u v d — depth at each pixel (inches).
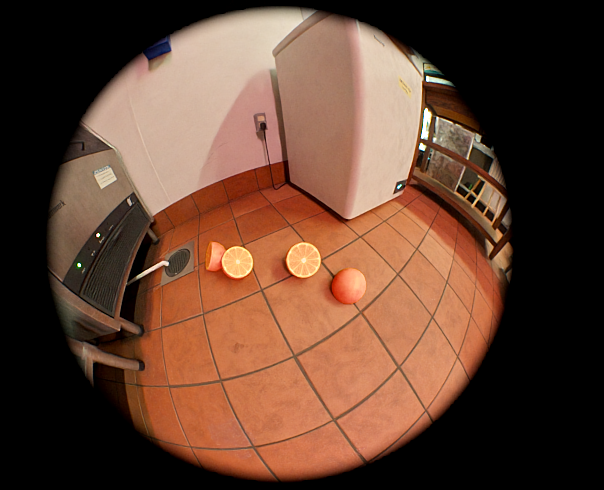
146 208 20.30
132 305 13.67
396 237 17.31
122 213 12.45
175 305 14.21
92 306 4.09
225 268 14.27
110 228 9.44
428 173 36.32
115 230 10.69
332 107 10.45
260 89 16.26
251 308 13.72
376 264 14.99
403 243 16.27
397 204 23.53
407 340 7.81
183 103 12.28
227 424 4.68
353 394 6.07
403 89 5.56
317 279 15.18
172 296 15.19
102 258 7.54
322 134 14.77
